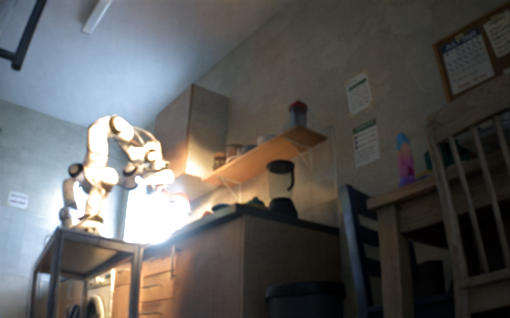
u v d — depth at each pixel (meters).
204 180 2.791
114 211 4.486
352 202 1.374
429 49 1.871
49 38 3.247
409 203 1.111
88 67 3.633
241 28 3.233
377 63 2.127
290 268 1.758
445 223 0.878
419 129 1.813
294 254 1.798
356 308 1.806
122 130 2.412
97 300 2.673
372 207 1.162
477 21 1.658
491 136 0.857
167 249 2.160
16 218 3.766
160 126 3.365
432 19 1.893
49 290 1.620
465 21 1.730
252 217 1.729
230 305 1.609
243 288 1.580
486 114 0.820
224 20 3.151
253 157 2.480
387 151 1.929
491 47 1.581
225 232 1.778
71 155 4.380
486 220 1.312
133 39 3.323
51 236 1.891
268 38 3.062
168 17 3.109
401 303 1.013
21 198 3.867
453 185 1.014
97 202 2.070
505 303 0.724
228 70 3.417
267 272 1.677
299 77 2.632
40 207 3.969
